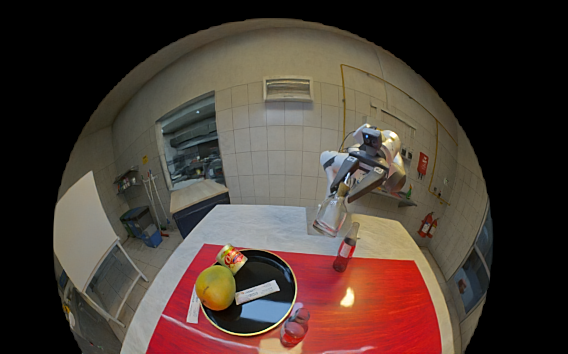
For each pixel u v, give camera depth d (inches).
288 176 59.34
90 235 16.62
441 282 37.84
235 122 44.11
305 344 11.86
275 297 16.58
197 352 10.55
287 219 30.98
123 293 43.45
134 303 41.25
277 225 29.21
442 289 33.96
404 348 7.77
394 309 12.73
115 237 31.71
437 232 51.73
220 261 17.64
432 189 38.41
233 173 61.36
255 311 15.13
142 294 46.62
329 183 23.71
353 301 15.20
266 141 49.60
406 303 12.71
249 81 29.35
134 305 40.39
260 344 12.10
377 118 29.54
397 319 11.43
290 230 27.71
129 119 27.00
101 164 32.17
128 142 41.03
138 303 42.02
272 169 58.13
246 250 21.40
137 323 11.02
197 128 178.36
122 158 48.96
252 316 14.62
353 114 33.46
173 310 14.29
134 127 34.27
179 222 38.51
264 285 17.44
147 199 76.77
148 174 61.04
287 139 47.92
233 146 52.13
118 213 71.80
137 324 10.90
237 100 36.43
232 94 34.06
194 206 39.89
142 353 7.77
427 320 8.80
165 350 9.57
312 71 22.64
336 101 31.46
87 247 14.87
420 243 65.33
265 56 18.08
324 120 39.15
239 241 25.52
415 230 60.45
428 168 32.49
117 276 51.59
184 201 40.02
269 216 32.23
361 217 31.87
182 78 20.87
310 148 48.99
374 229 27.63
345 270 19.32
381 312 13.03
